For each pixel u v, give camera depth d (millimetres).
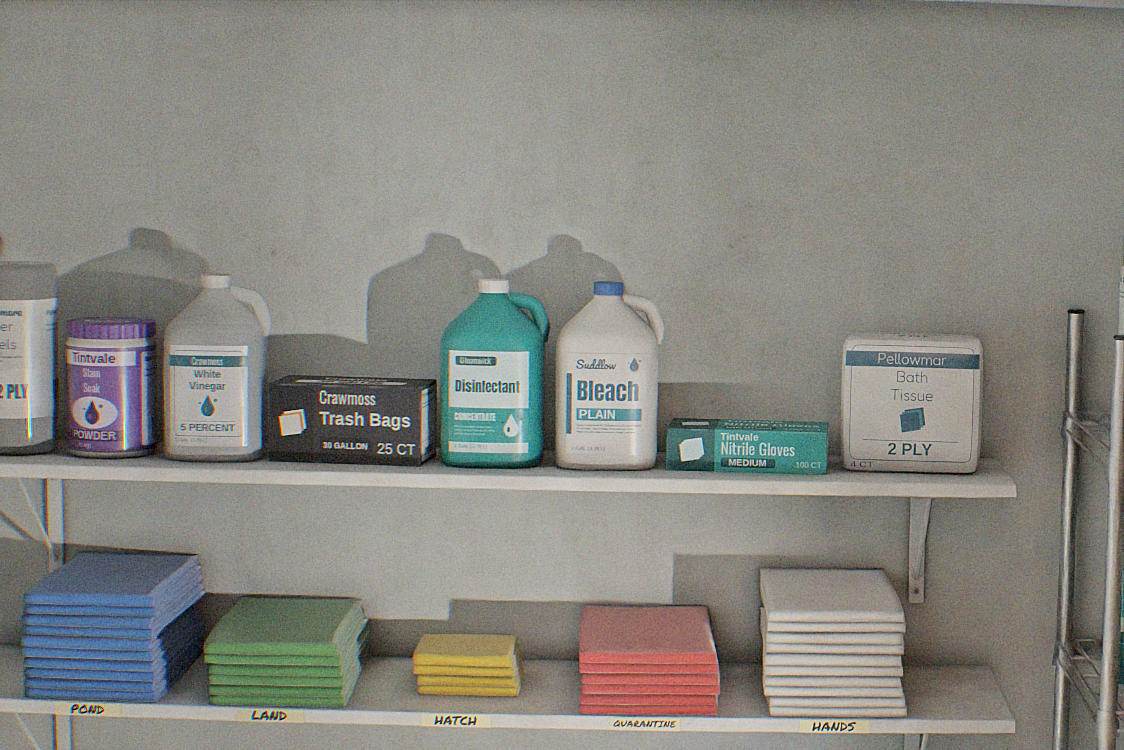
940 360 3404
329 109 3445
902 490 3336
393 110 3457
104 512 3464
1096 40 3577
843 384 3411
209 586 3497
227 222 3443
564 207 3505
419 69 3455
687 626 3432
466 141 3476
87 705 3151
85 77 3391
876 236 3568
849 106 3542
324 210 3460
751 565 3598
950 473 3433
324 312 3476
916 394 3407
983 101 3566
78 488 3455
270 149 3440
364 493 3512
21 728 3481
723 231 3539
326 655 3196
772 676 3279
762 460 3381
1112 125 3594
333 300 3476
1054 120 3583
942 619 3644
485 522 3540
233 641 3187
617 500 3562
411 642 3545
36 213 3403
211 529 3488
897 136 3556
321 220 3461
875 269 3573
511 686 3327
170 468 3204
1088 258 3612
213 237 3442
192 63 3411
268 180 3444
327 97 3442
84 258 3420
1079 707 3686
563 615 3570
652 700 3261
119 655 3152
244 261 3452
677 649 3275
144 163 3417
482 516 3538
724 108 3519
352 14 3434
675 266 3535
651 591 3583
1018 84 3570
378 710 3210
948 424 3413
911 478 3381
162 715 3166
